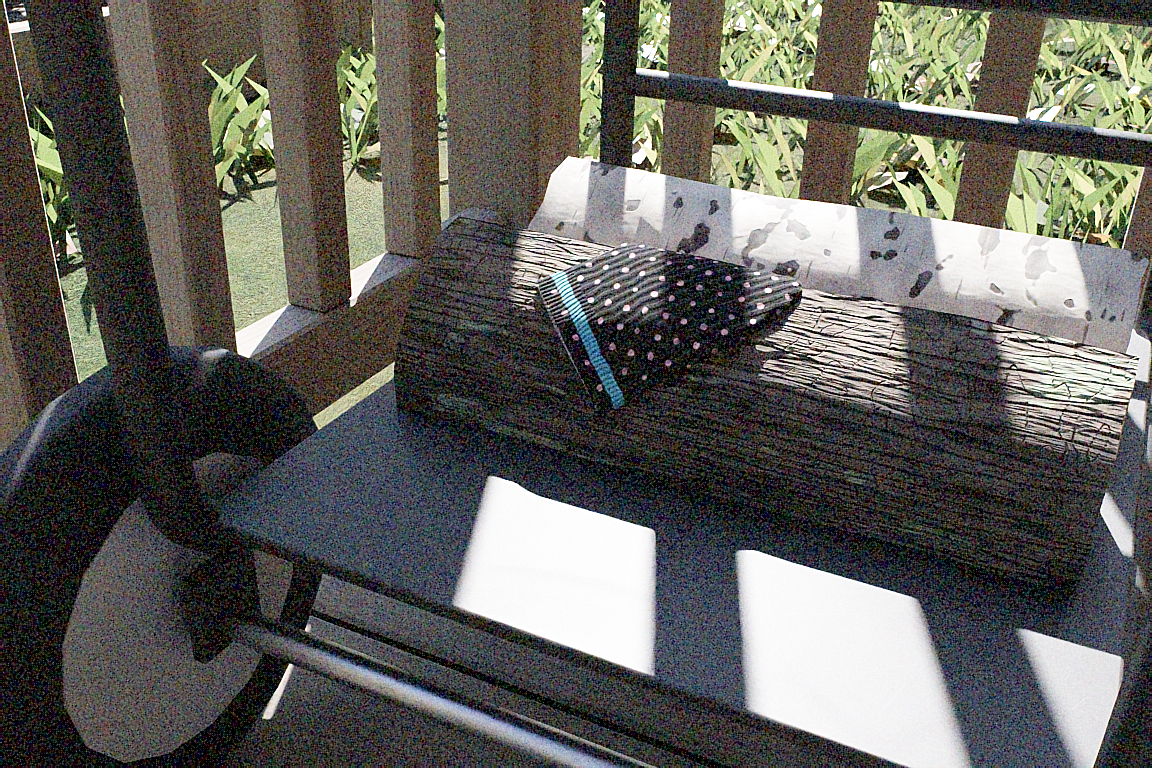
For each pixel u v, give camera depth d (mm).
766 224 648
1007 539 474
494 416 574
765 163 1537
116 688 514
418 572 471
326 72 717
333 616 743
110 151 402
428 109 831
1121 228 1324
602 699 677
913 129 727
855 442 494
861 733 396
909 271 611
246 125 1533
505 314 566
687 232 658
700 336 525
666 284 544
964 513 479
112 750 522
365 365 829
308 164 727
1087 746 393
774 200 664
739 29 2594
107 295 425
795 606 457
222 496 551
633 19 786
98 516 482
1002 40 771
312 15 692
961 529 482
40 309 560
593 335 543
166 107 605
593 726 657
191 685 562
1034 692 416
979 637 443
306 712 661
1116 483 548
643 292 545
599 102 1694
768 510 519
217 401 536
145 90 605
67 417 473
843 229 636
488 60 924
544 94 930
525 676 693
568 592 462
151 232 647
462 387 577
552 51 926
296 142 724
